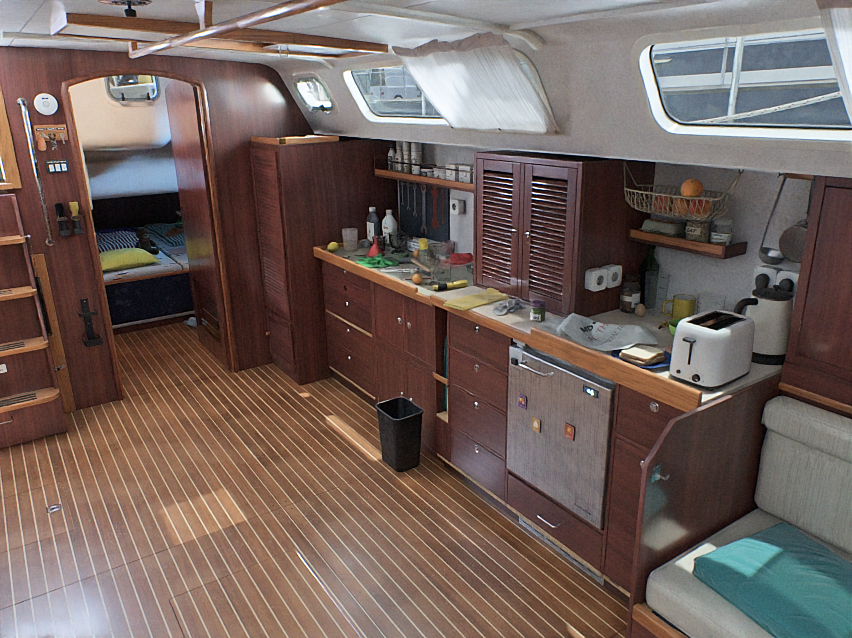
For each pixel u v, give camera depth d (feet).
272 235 13.379
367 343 12.270
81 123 14.026
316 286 13.458
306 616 7.687
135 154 16.133
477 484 9.690
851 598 5.395
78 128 14.019
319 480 10.410
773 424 6.526
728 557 5.921
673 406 6.387
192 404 13.099
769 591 5.496
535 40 7.180
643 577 6.218
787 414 6.388
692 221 7.885
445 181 11.461
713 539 6.581
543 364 7.878
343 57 10.036
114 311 16.863
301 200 12.800
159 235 21.047
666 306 8.830
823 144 5.609
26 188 11.542
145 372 14.690
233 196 13.591
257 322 14.600
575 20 6.152
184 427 12.185
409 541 8.943
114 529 9.321
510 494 9.042
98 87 14.030
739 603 5.608
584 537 7.935
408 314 10.800
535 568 8.386
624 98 6.957
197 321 16.174
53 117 11.495
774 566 5.725
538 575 8.263
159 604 7.916
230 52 10.460
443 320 9.878
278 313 13.931
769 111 6.554
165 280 17.399
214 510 9.705
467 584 8.136
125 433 12.010
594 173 7.948
